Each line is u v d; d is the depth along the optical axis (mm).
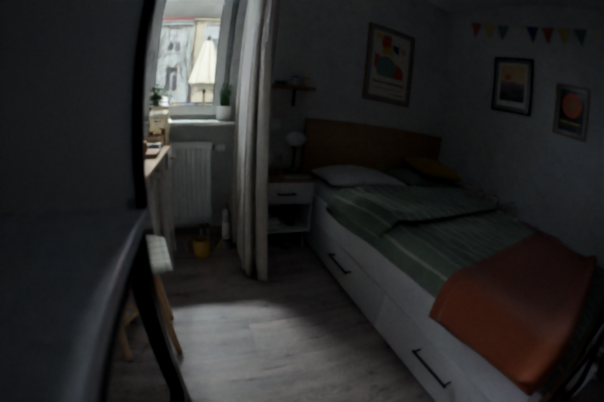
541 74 1321
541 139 1464
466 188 2013
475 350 641
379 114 2208
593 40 757
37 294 203
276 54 1749
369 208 1294
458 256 967
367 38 1899
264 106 1189
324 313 1373
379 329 1220
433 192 1762
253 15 1187
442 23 2029
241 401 835
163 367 587
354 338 1210
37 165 365
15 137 320
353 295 1454
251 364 1015
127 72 379
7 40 221
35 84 304
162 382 839
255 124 1268
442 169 2078
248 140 1290
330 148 2118
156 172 1299
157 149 1185
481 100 1956
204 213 1905
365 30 1864
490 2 1448
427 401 847
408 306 1033
